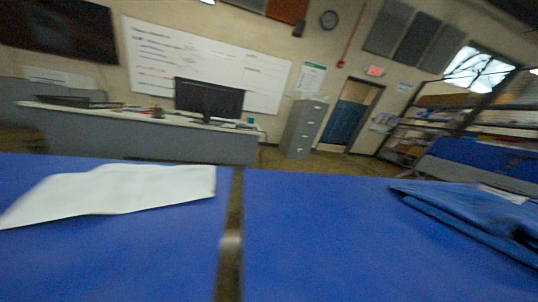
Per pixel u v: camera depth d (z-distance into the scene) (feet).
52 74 5.563
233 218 3.328
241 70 7.897
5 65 6.301
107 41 6.290
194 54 7.215
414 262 0.757
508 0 8.338
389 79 9.668
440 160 6.332
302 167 7.359
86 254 0.545
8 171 0.895
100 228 0.649
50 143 3.290
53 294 0.433
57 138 3.267
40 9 5.559
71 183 0.782
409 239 0.916
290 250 0.703
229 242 2.740
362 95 15.554
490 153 5.561
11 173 0.883
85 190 0.755
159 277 0.515
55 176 0.814
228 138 3.975
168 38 6.766
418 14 7.993
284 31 7.438
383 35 8.189
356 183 1.645
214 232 0.727
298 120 7.719
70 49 6.211
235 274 2.244
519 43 10.063
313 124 7.821
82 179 0.820
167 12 6.386
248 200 1.019
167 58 7.107
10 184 0.801
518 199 1.653
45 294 0.430
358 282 0.613
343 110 14.416
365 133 11.474
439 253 0.846
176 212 0.809
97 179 0.846
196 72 7.585
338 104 14.019
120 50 6.709
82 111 3.031
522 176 4.881
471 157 5.998
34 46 5.989
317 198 1.198
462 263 0.804
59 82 5.706
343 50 8.341
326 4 7.212
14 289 0.429
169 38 6.772
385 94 10.145
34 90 5.626
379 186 1.675
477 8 8.513
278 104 9.134
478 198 1.474
